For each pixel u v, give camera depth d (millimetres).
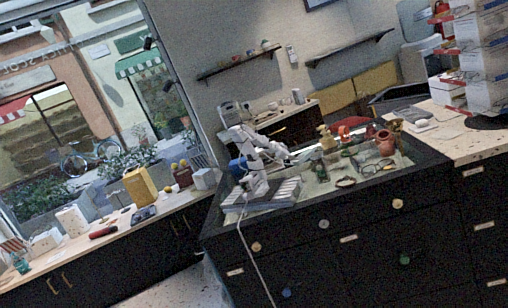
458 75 1058
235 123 2569
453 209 1006
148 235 2394
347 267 1090
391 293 1119
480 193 986
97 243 2308
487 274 1079
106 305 2466
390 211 1016
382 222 1030
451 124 1178
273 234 1058
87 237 2510
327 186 1346
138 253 2401
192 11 2531
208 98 2701
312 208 1019
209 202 2469
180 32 2539
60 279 2287
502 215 1007
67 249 2428
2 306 2222
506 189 978
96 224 2734
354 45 2740
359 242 1057
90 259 2315
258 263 1098
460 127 1128
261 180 1153
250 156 1129
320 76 2927
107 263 2354
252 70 2752
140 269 2429
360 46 2972
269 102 2848
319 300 1140
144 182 2645
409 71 2993
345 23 2888
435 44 2788
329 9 2823
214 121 2753
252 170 1128
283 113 2496
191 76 2628
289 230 1051
